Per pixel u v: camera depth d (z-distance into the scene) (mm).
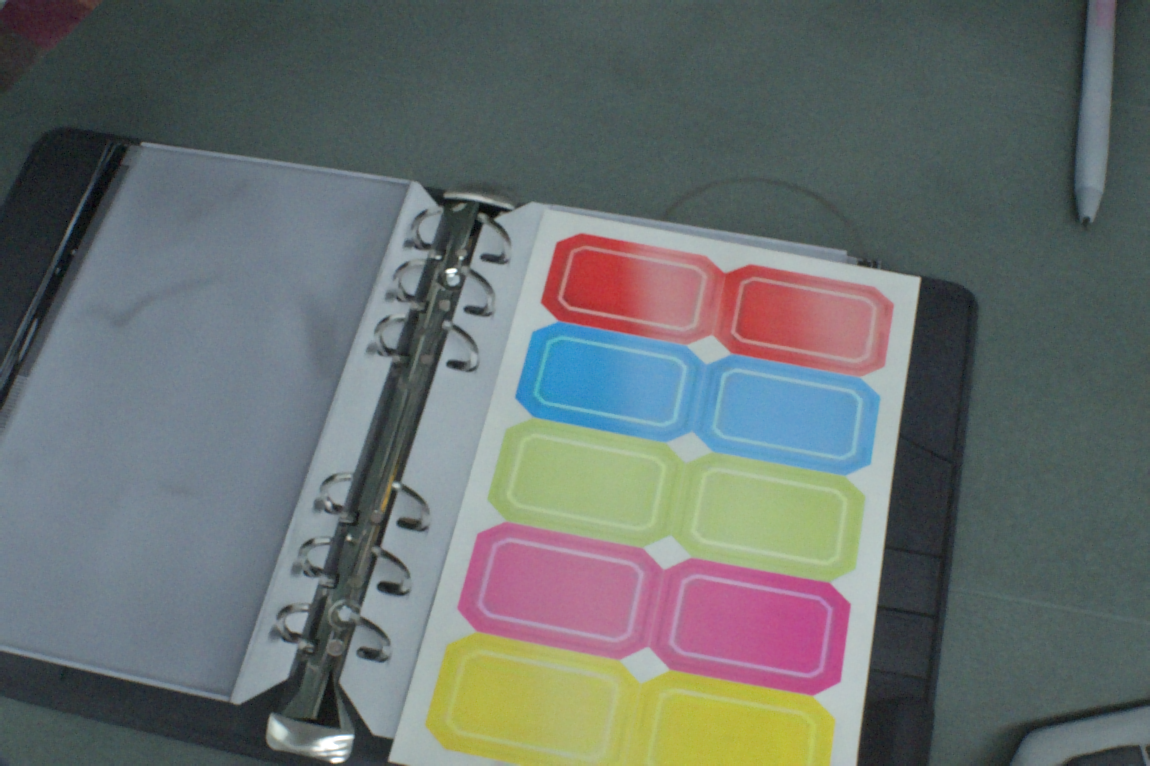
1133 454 510
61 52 591
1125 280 548
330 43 595
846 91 590
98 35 596
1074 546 492
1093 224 561
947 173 571
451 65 591
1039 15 616
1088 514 498
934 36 607
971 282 545
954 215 560
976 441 511
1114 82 599
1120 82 599
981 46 606
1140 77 601
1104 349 532
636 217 555
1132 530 495
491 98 583
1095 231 559
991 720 460
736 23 607
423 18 603
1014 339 533
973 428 514
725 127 578
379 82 585
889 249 551
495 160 567
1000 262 550
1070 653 472
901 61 599
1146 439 513
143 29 598
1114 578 486
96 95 579
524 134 574
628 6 610
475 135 573
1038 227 559
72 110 575
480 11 606
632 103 583
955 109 587
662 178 565
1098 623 478
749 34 604
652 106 583
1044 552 490
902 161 573
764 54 599
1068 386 524
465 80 587
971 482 503
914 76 596
